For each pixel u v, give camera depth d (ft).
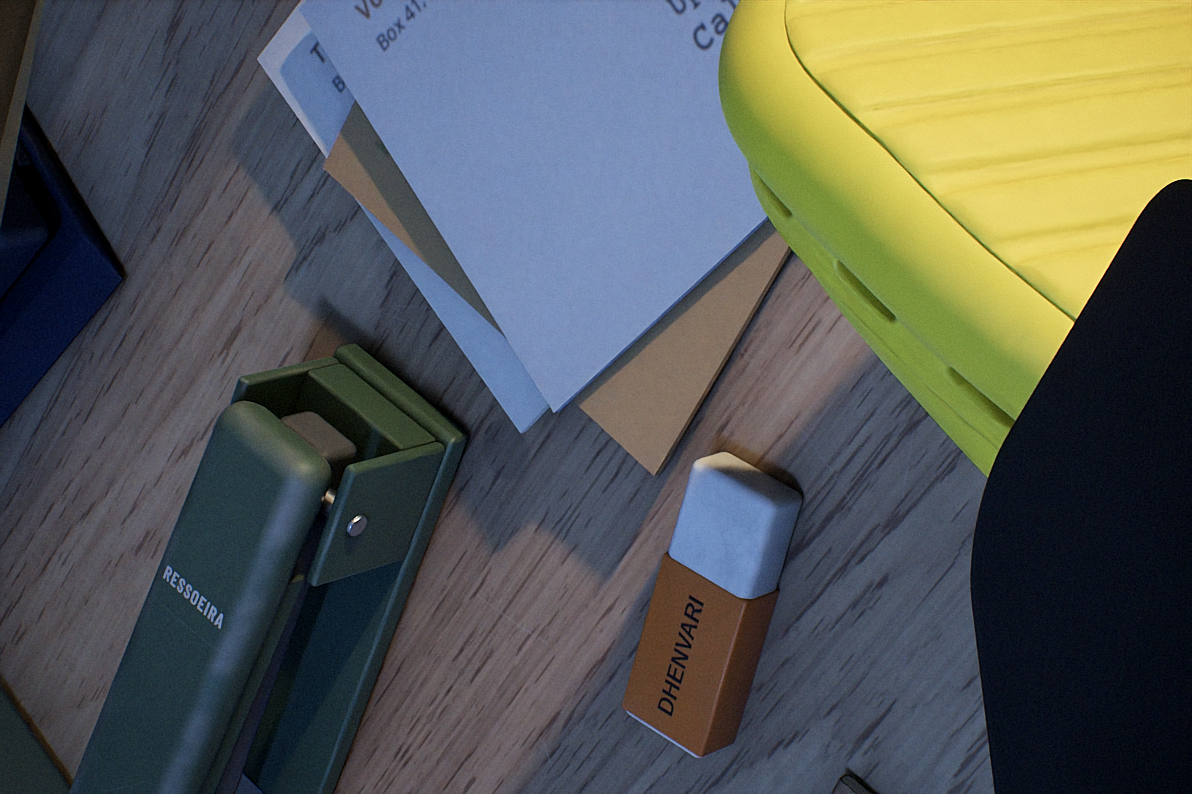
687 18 1.752
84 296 2.208
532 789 1.995
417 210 1.934
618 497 1.893
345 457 1.934
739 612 1.791
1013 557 0.344
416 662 2.050
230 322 2.118
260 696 2.036
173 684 1.968
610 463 1.892
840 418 1.759
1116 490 0.317
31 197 2.217
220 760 2.025
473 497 1.983
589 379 1.849
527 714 1.985
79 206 2.198
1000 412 1.325
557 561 1.940
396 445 1.936
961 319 1.266
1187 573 0.293
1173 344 0.310
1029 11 1.357
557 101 1.831
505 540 1.969
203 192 2.113
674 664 1.835
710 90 1.750
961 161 1.277
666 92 1.773
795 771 1.833
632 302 1.817
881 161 1.283
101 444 2.245
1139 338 0.320
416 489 1.956
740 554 1.783
